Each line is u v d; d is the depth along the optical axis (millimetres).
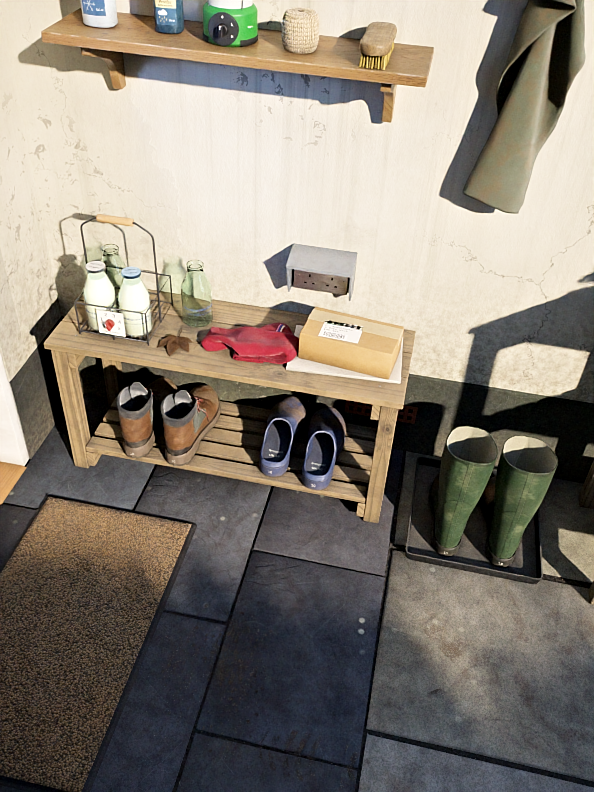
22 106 1908
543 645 1873
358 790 1596
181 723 1684
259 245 2016
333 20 1630
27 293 2094
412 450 2362
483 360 2099
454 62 1633
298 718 1703
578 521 2182
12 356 2064
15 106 1888
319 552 2055
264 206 1941
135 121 1869
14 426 2152
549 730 1711
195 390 2306
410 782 1611
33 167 2012
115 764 1612
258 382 1889
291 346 1943
